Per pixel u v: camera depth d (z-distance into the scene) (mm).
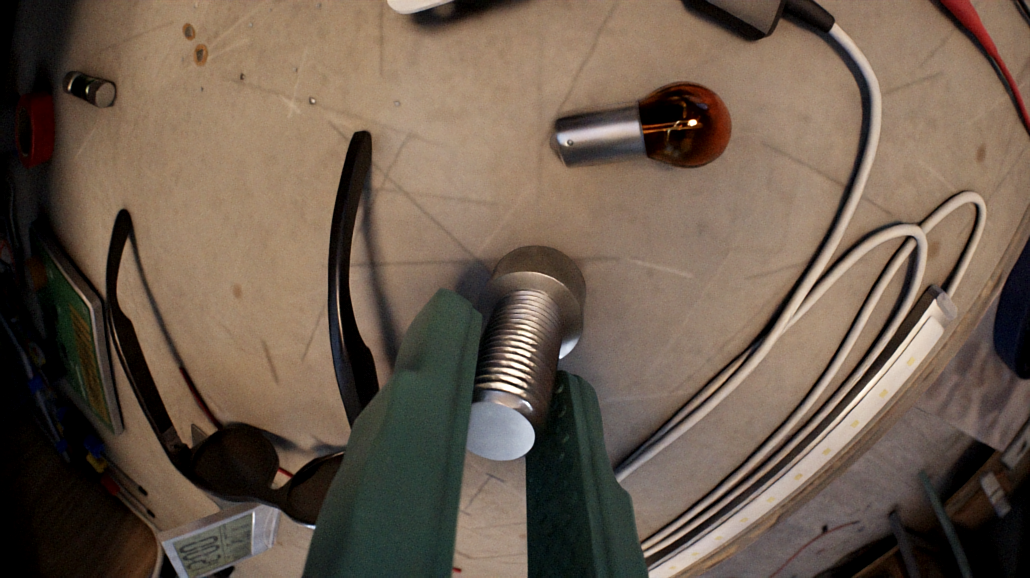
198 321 184
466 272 145
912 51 86
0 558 163
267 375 187
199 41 125
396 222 142
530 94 119
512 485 186
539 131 123
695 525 174
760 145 112
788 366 139
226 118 137
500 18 111
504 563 219
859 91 97
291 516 151
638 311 140
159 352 205
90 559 291
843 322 128
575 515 73
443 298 96
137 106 141
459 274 146
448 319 89
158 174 153
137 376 161
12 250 202
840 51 94
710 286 132
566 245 136
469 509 199
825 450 139
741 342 138
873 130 96
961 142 91
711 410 152
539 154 126
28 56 138
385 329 161
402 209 140
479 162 130
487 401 82
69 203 177
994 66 74
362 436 63
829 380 134
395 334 161
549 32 110
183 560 185
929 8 76
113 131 148
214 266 166
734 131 112
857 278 121
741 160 115
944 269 110
